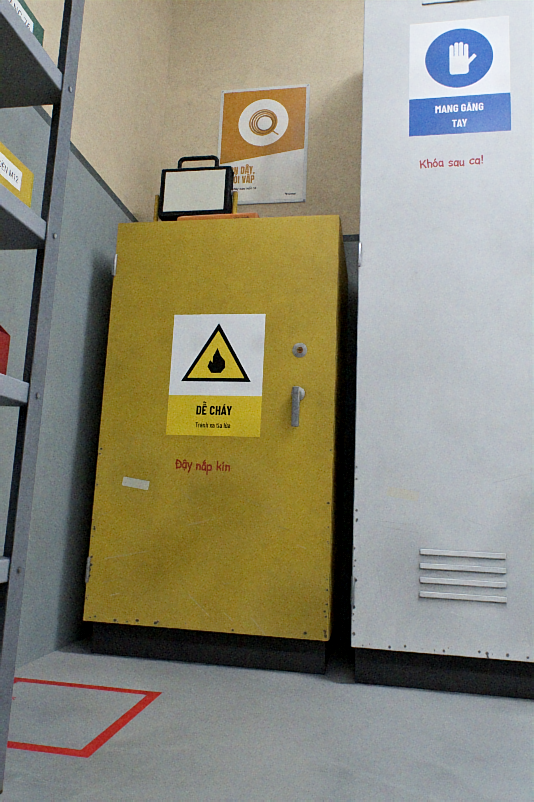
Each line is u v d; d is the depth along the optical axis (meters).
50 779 0.839
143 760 0.912
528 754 0.998
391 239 1.469
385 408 1.404
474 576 1.312
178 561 1.468
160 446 1.524
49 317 0.893
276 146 2.117
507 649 1.278
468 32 1.523
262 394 1.501
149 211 2.090
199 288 1.577
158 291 1.596
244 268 1.565
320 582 1.404
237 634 1.456
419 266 1.446
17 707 1.110
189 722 1.074
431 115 1.503
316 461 1.451
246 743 0.992
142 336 1.582
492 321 1.395
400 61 1.542
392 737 1.046
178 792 0.818
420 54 1.535
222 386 1.522
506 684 1.304
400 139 1.508
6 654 0.801
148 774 0.867
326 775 0.889
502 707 1.231
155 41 2.121
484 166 1.459
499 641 1.283
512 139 1.459
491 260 1.419
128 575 1.484
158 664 1.434
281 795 0.822
